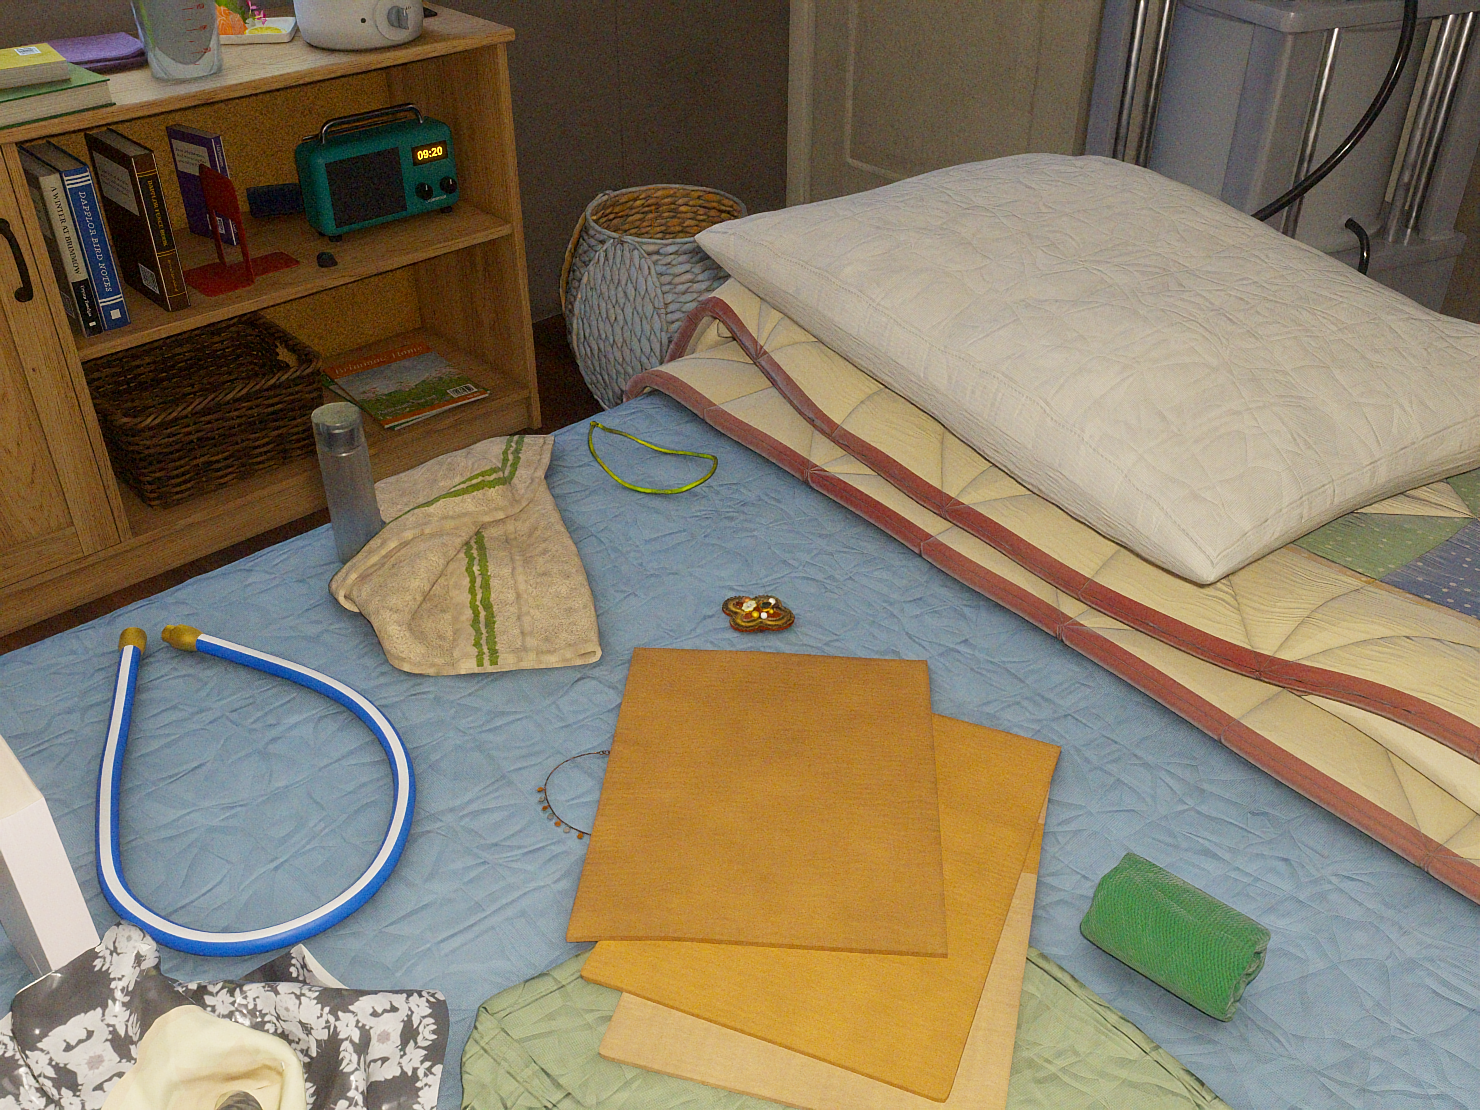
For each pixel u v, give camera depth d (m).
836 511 1.177
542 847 0.849
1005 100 2.782
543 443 1.242
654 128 2.958
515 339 2.478
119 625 1.040
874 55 2.992
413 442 2.398
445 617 1.040
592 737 0.936
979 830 0.846
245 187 2.370
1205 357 0.989
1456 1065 0.718
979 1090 0.697
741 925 0.775
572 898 0.815
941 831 0.844
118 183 1.971
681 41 2.910
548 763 0.914
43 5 2.058
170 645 1.020
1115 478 0.937
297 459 2.287
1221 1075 0.716
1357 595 0.955
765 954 0.764
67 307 1.962
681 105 2.983
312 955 0.780
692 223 2.675
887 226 1.215
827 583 1.085
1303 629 0.926
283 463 2.269
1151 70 2.122
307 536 1.149
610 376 2.481
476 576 1.055
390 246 2.249
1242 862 0.841
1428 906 0.812
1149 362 0.984
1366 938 0.789
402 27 2.023
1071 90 2.657
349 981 0.767
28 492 1.957
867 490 1.169
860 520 1.165
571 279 2.525
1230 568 0.887
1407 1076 0.716
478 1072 0.698
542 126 2.759
